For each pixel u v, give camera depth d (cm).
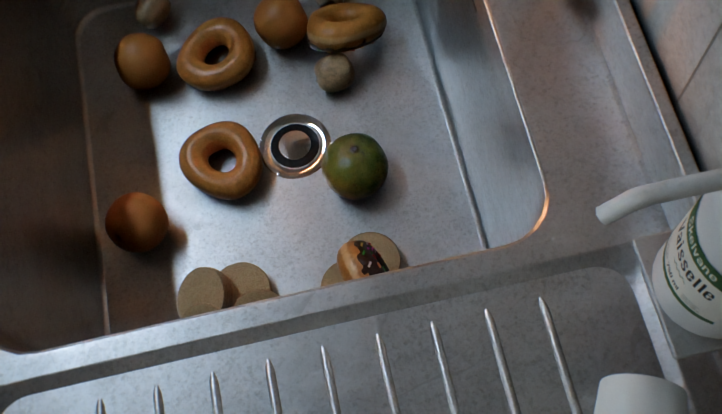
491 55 78.9
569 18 76.2
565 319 66.5
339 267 85.9
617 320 66.2
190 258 99.7
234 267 97.1
